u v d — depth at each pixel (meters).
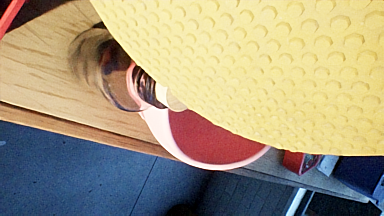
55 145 1.064
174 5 0.056
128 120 0.201
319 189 0.594
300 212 1.458
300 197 1.442
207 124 0.236
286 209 1.403
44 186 1.092
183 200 1.740
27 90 0.150
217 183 1.807
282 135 0.075
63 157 1.103
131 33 0.073
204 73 0.071
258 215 1.529
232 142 0.220
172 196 1.652
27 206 1.074
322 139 0.066
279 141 0.079
